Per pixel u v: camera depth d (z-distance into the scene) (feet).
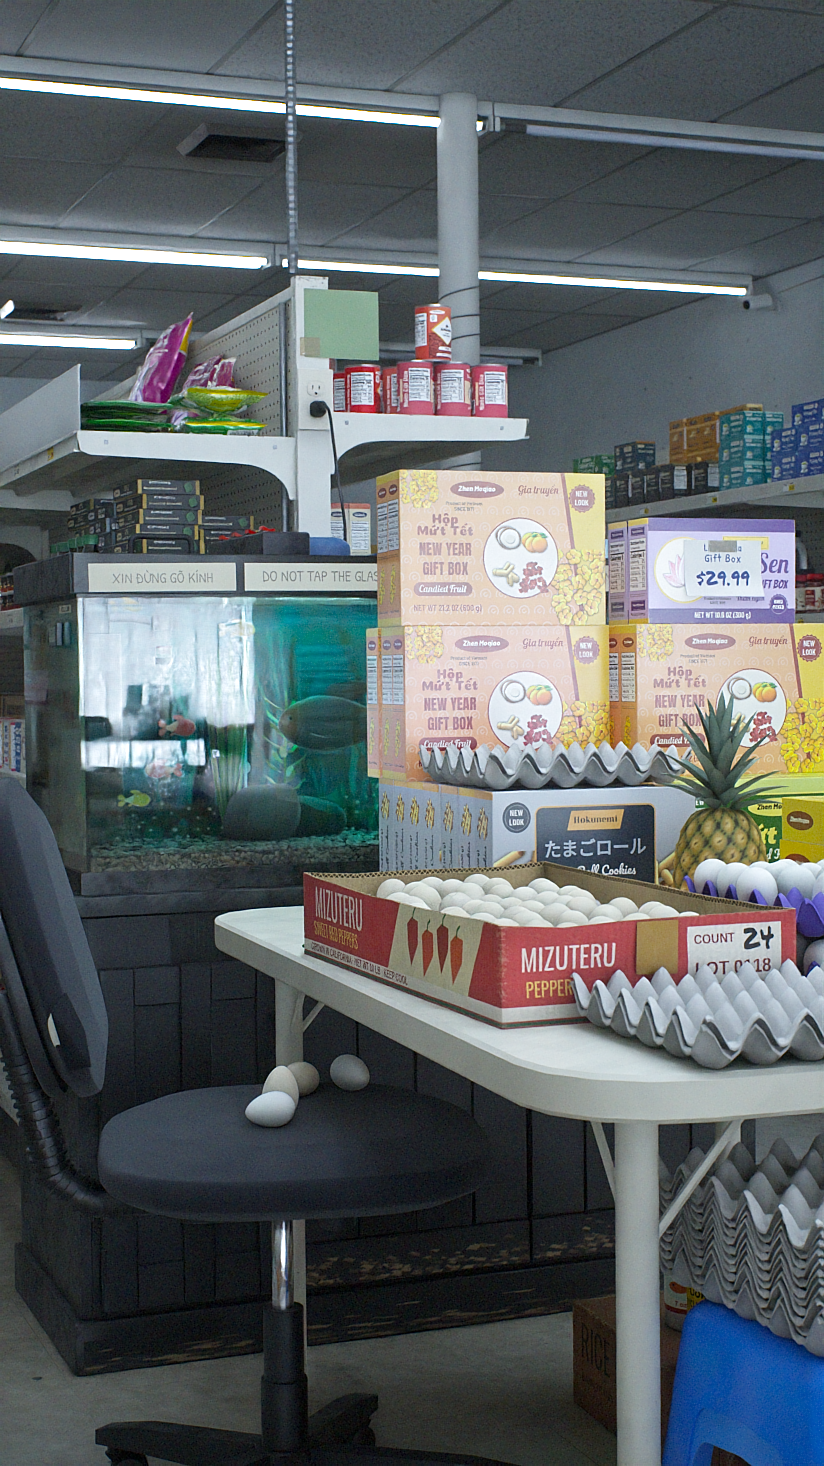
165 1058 10.921
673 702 10.346
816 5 19.967
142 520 12.913
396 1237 11.376
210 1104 8.828
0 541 20.380
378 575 10.486
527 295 35.174
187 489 12.997
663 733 10.333
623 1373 6.450
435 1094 11.452
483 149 25.304
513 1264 11.717
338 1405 9.370
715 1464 8.863
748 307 33.154
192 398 13.005
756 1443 6.242
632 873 9.408
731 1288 6.374
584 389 39.985
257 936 9.468
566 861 9.306
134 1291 10.863
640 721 10.292
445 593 10.204
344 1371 10.843
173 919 10.967
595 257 32.022
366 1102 8.831
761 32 20.789
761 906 7.516
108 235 29.747
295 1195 7.867
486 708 10.272
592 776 9.449
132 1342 10.891
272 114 23.624
